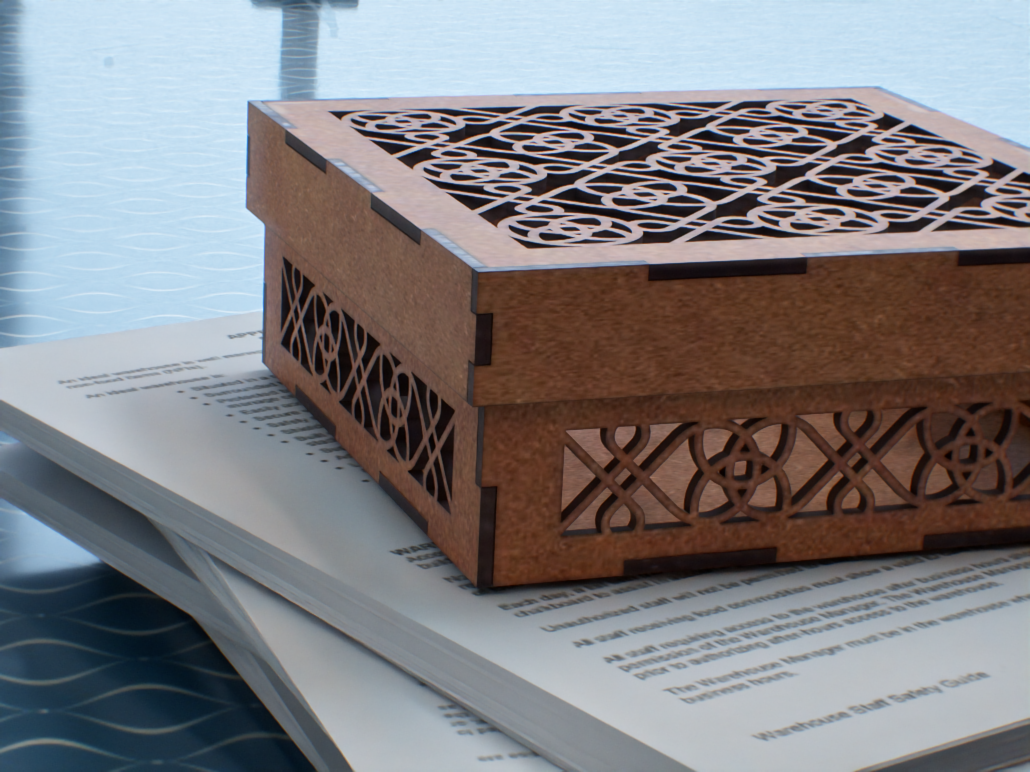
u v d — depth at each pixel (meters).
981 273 0.560
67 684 0.620
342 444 0.627
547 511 0.546
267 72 1.346
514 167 0.613
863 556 0.578
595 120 0.671
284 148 0.645
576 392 0.537
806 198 0.600
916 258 0.554
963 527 0.580
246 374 0.685
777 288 0.545
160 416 0.649
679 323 0.540
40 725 0.598
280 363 0.673
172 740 0.593
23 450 0.701
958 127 0.680
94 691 0.616
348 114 0.662
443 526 0.563
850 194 0.607
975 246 0.560
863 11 1.616
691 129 0.677
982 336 0.564
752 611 0.545
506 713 0.510
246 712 0.609
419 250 0.555
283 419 0.651
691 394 0.550
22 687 0.617
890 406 0.566
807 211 0.584
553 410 0.540
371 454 0.607
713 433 0.639
